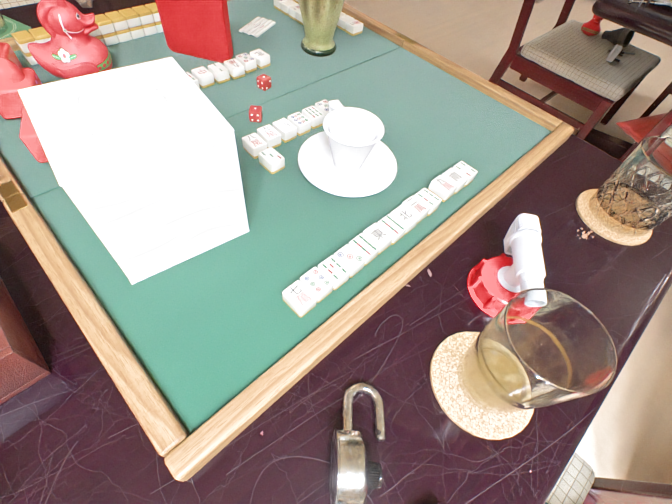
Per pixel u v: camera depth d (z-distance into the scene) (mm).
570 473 524
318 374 302
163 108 272
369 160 438
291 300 309
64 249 333
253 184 405
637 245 427
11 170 380
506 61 1441
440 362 315
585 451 840
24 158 392
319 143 443
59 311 310
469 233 410
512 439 288
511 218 431
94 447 256
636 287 390
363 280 347
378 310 342
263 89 508
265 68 546
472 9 2319
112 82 285
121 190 246
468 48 1988
